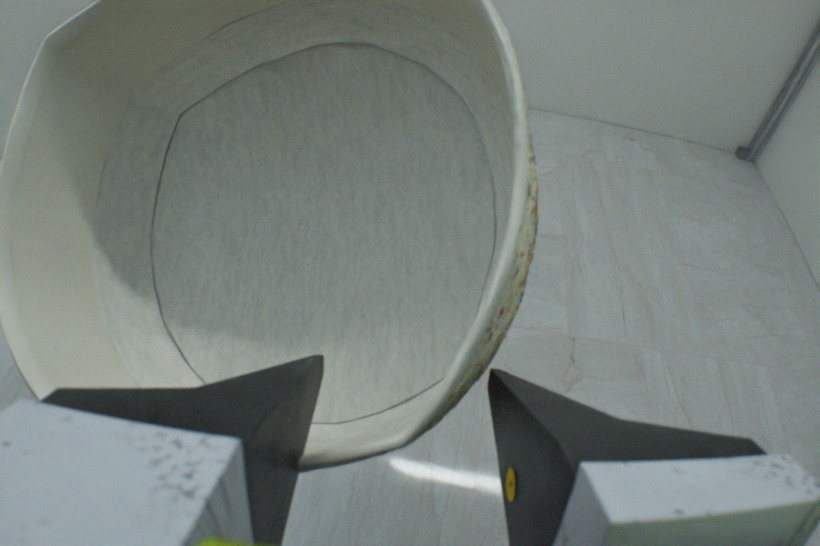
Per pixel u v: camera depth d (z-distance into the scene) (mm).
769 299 501
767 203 631
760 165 685
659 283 511
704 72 625
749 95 630
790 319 482
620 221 578
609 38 626
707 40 584
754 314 485
